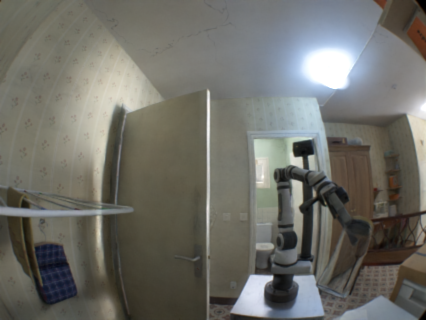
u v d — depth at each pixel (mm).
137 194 982
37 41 298
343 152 1725
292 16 721
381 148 1963
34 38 269
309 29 789
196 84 1651
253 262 1494
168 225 859
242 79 1548
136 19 778
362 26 510
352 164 1663
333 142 1845
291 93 1700
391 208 1417
